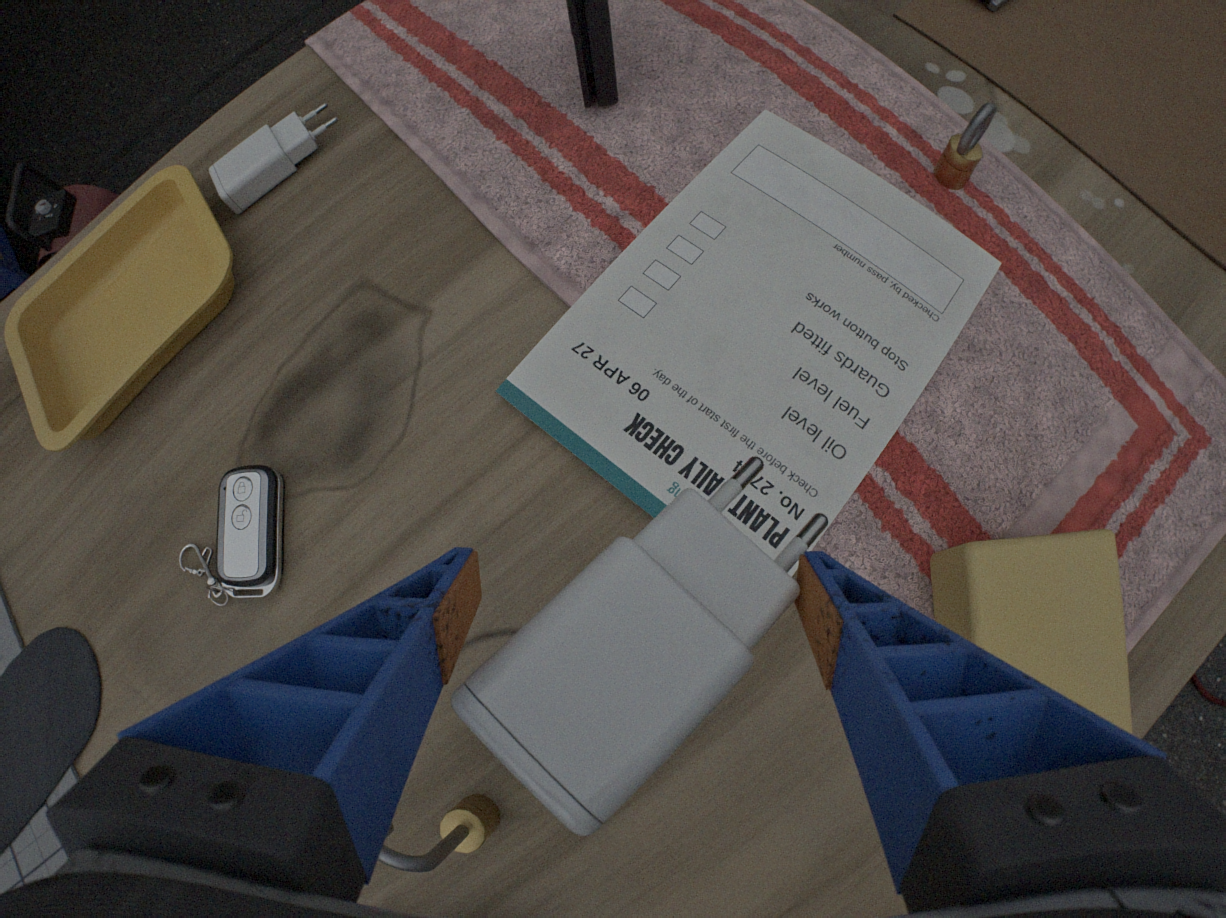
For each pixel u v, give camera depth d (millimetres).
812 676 251
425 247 311
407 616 107
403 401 292
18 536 295
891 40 329
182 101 1568
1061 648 203
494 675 110
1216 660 996
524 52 335
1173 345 266
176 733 71
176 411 303
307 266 315
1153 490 250
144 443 300
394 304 305
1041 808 54
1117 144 299
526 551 272
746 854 236
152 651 273
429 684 101
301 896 53
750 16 332
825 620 108
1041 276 279
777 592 123
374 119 338
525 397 280
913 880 63
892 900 224
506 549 272
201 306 283
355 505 282
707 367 277
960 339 274
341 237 318
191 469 294
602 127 316
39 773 256
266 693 78
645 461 270
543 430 283
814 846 234
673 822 241
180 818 54
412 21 354
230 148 347
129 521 290
